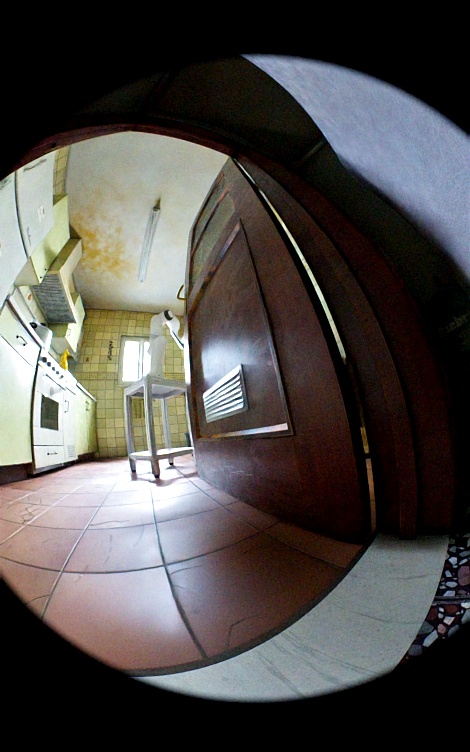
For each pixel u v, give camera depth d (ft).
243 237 1.452
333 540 0.679
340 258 0.798
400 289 0.596
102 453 6.339
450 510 0.338
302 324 0.935
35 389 1.942
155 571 0.505
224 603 0.349
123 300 8.204
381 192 0.522
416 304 0.562
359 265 0.750
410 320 0.579
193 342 2.820
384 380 0.663
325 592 0.344
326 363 0.816
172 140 1.921
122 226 4.331
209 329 2.203
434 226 0.339
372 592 0.255
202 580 0.490
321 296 3.535
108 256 5.296
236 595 0.398
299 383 0.958
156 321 4.350
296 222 1.083
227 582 0.484
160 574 0.490
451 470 0.392
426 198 0.260
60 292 3.195
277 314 1.101
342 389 0.763
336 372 0.777
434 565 0.206
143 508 1.367
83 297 6.643
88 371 6.988
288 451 1.015
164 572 0.512
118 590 0.285
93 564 0.386
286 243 1.036
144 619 0.178
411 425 0.563
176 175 3.242
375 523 0.682
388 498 0.608
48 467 2.049
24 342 1.518
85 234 3.738
